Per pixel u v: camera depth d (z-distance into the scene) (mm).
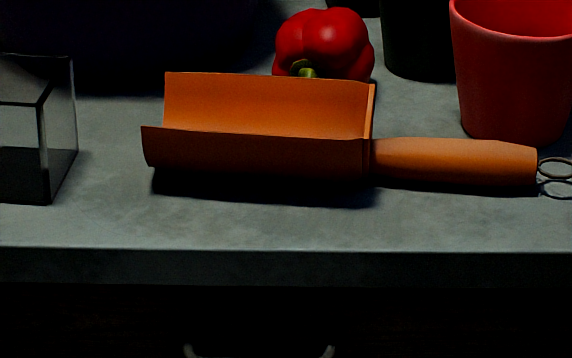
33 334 882
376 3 1142
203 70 1036
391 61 1044
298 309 869
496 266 827
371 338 880
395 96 1013
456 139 885
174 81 927
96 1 964
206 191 883
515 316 871
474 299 864
